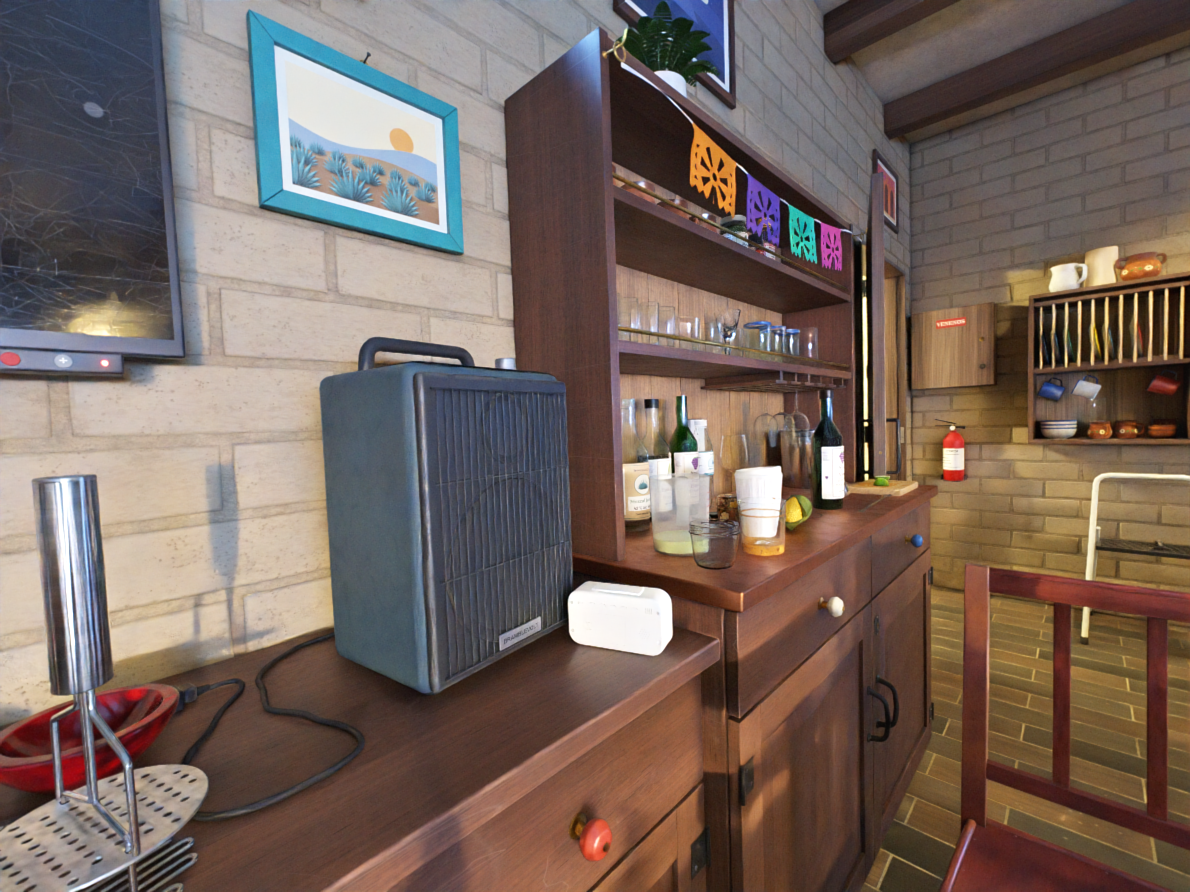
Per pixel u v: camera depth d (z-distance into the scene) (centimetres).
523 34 104.1
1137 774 159.0
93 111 53.4
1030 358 275.5
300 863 35.3
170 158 58.1
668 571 80.2
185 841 37.2
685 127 108.1
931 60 253.3
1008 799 150.8
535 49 106.4
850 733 108.0
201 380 66.6
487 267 98.5
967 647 89.6
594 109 84.2
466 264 94.9
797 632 87.2
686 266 126.3
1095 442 260.1
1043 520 297.2
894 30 211.2
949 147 317.0
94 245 53.5
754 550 91.0
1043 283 290.8
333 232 78.3
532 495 65.7
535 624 64.7
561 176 90.5
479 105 96.7
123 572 61.2
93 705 31.5
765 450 180.7
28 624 55.8
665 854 63.3
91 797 32.0
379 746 48.1
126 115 55.3
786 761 84.6
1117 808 76.6
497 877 45.0
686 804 66.6
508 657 65.6
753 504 99.0
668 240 107.6
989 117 302.8
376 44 82.8
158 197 57.2
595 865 54.1
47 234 51.1
